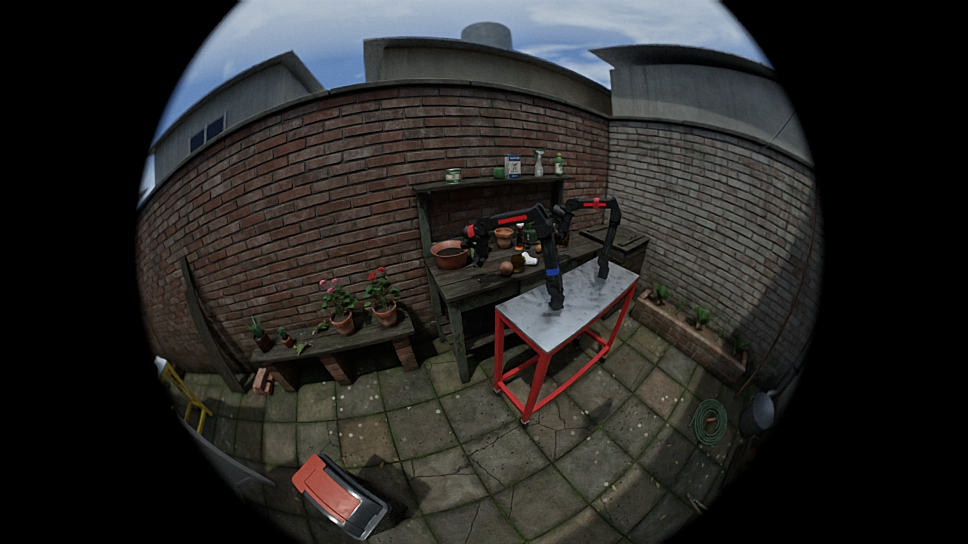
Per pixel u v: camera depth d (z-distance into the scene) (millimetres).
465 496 620
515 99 1357
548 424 1042
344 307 1354
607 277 1117
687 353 1190
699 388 846
